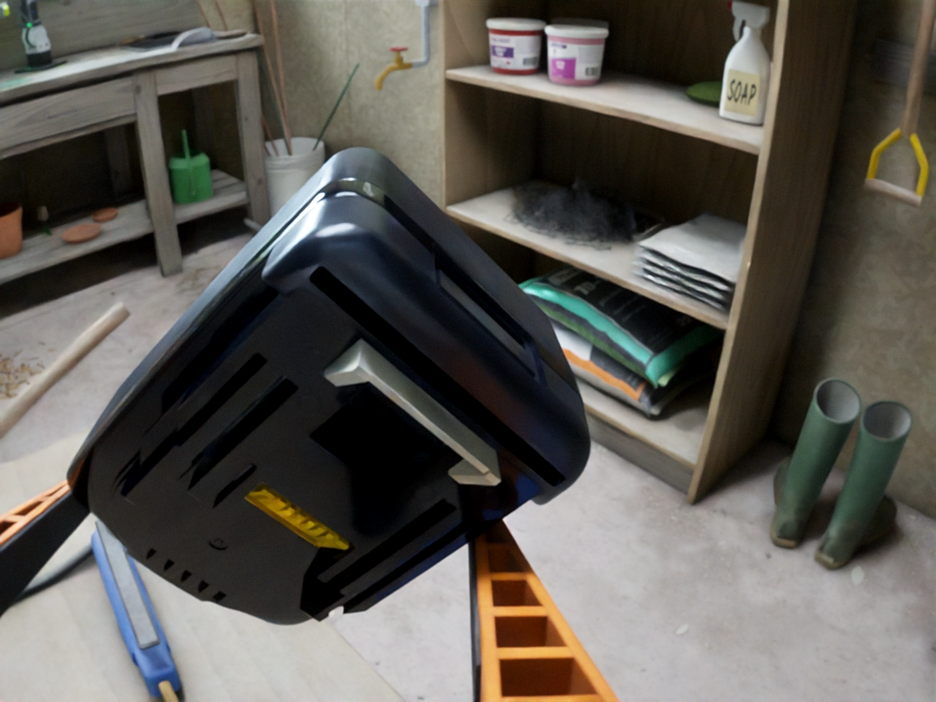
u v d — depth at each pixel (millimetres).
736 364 1502
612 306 1818
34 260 2397
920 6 1209
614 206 2009
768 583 1454
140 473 140
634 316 1786
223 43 2496
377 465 152
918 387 1516
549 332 168
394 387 121
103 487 155
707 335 1827
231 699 449
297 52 2997
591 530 1618
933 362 1467
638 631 1367
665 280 1566
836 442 1380
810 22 1170
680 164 1812
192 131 3195
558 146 2102
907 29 1251
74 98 2203
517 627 119
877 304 1539
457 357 125
